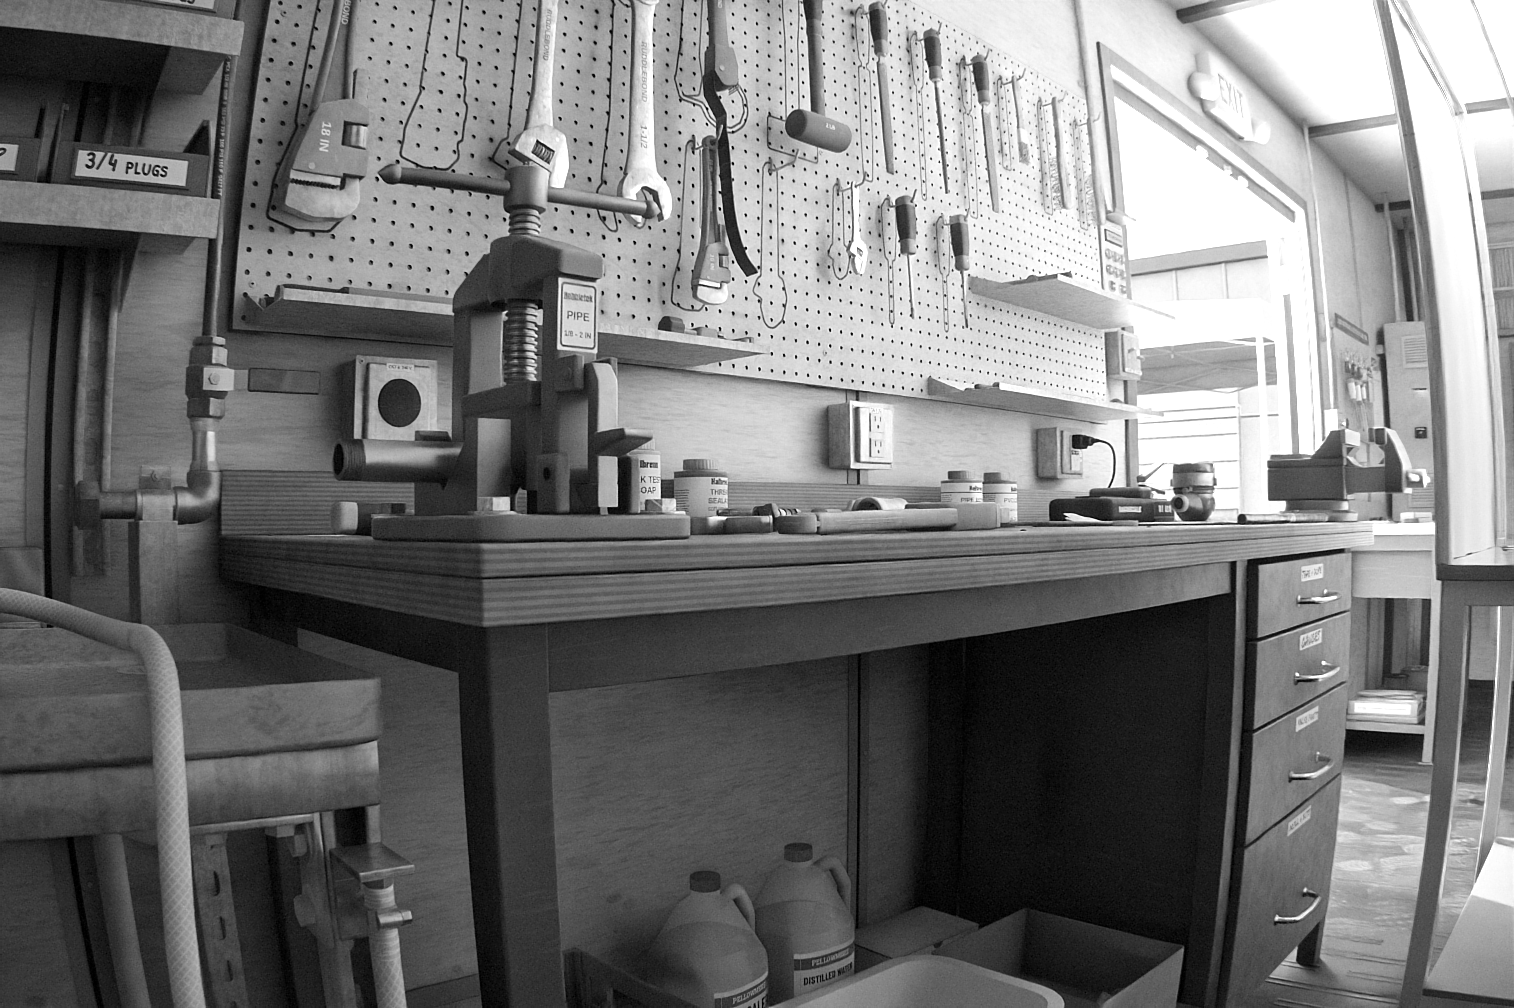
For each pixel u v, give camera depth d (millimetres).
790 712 1621
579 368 629
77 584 921
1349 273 3960
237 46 849
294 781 570
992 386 1787
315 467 1117
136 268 964
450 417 1238
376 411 1109
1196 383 8871
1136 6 2590
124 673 775
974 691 1788
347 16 1054
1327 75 3093
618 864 1392
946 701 1776
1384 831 2579
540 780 637
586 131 1342
